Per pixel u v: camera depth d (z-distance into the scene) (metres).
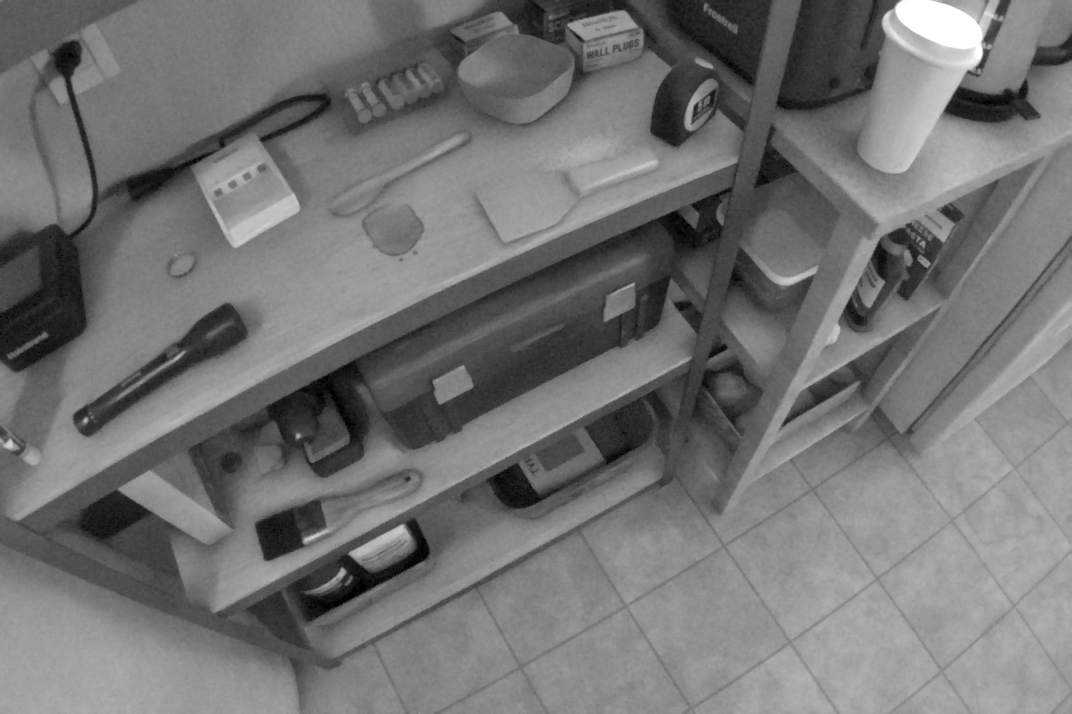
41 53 0.454
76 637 0.603
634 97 0.644
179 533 0.809
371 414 0.888
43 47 0.231
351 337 0.527
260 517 0.821
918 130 0.547
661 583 1.292
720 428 1.251
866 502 1.364
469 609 1.266
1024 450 1.418
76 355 0.509
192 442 0.512
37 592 0.561
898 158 0.583
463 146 0.611
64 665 0.572
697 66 0.568
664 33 0.706
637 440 1.316
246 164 0.574
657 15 0.718
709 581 1.293
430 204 0.577
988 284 0.989
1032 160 0.658
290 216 0.574
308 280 0.540
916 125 0.541
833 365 0.927
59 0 0.220
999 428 1.443
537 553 1.295
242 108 0.635
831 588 1.285
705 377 1.288
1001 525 1.339
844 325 0.957
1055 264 0.863
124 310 0.530
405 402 0.752
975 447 1.421
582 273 0.768
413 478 0.834
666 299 0.972
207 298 0.534
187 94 0.584
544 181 0.581
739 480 1.175
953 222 0.819
